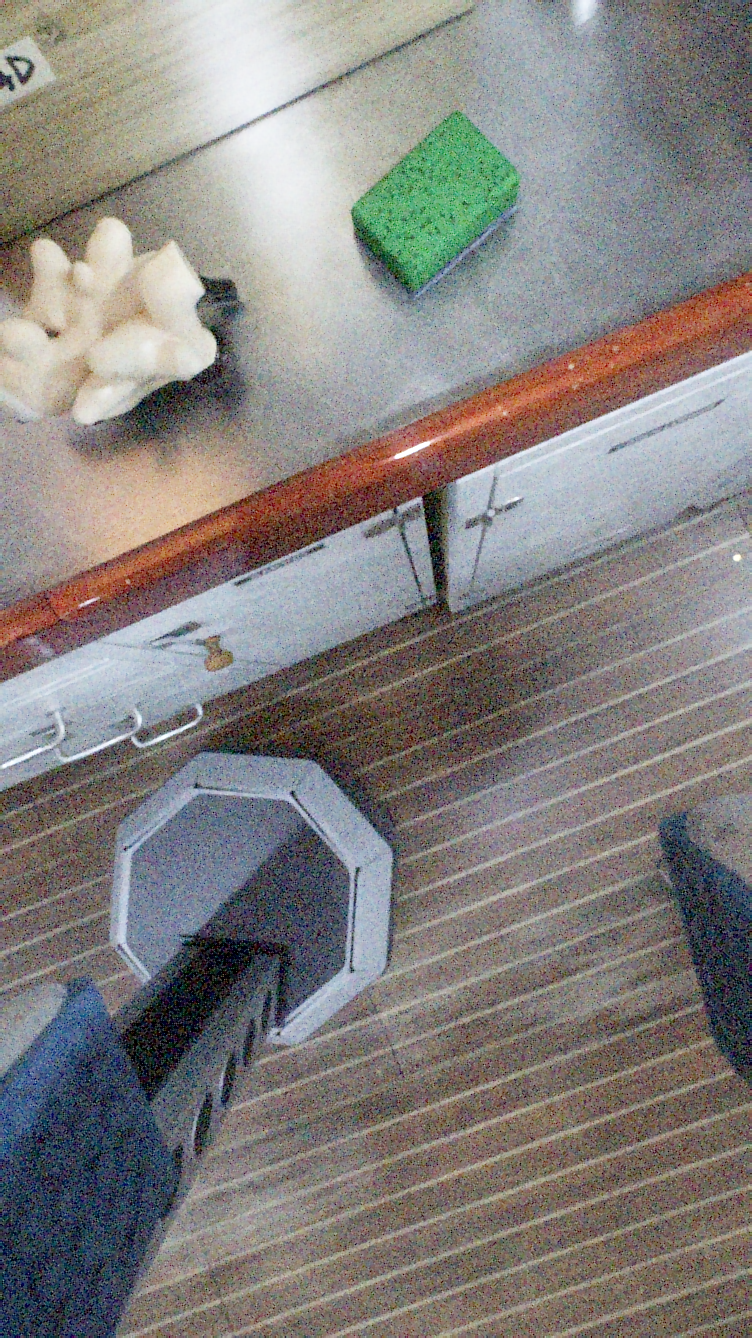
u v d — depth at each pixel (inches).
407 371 17.60
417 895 53.36
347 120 17.96
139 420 18.21
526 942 52.49
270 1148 53.73
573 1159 51.65
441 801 53.43
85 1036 2.52
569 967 52.14
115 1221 2.40
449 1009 52.85
